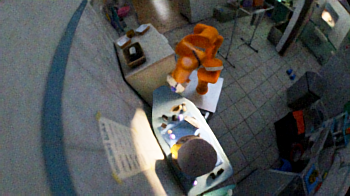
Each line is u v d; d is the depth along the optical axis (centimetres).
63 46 26.8
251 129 150.0
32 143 9.2
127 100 73.5
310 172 43.6
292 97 135.2
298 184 40.1
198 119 88.9
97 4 107.1
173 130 88.8
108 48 83.6
